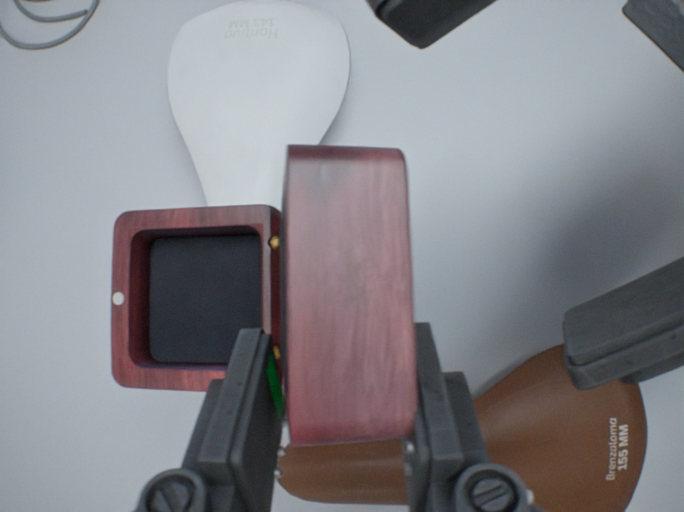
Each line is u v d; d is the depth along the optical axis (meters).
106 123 0.347
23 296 0.335
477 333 0.321
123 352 0.130
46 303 0.333
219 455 0.068
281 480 0.265
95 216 0.339
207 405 0.089
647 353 0.065
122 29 0.357
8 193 0.345
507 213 0.329
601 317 0.082
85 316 0.331
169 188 0.339
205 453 0.069
